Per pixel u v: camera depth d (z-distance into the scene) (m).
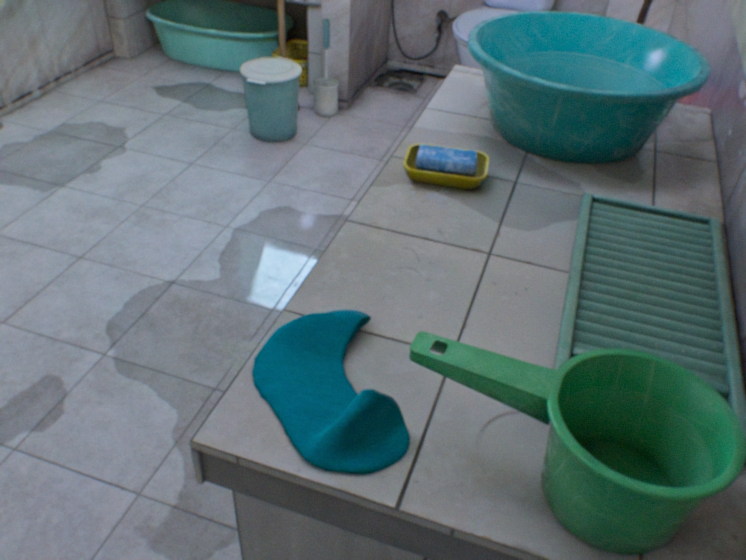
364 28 2.853
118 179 2.351
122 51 3.194
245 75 2.466
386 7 3.069
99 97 2.864
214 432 0.627
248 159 2.506
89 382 1.617
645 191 1.016
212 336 1.761
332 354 0.703
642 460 0.619
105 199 2.247
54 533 1.311
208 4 3.361
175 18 3.359
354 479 0.595
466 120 1.182
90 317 1.795
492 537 0.557
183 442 1.493
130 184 2.329
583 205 0.934
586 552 0.551
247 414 0.646
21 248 2.016
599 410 0.616
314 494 0.608
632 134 1.034
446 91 1.277
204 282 1.932
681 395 0.573
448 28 3.104
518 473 0.608
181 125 2.697
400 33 3.192
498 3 2.771
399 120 2.830
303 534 0.673
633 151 1.086
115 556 1.280
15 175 2.339
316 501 0.614
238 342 1.748
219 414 0.644
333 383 0.674
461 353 0.571
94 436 1.494
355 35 2.768
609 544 0.540
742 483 0.611
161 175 2.386
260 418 0.643
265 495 0.637
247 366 0.695
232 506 1.375
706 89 1.385
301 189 2.358
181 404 1.577
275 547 0.708
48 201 2.221
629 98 0.943
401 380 0.690
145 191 2.298
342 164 2.511
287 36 3.393
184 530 1.329
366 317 0.738
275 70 2.485
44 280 1.905
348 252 0.859
